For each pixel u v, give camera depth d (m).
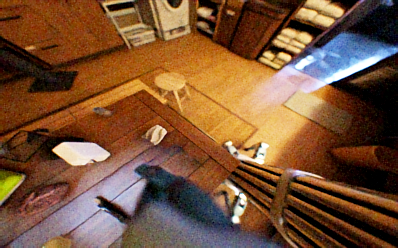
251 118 1.170
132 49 1.600
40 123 0.595
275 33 1.337
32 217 0.219
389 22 2.218
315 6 0.948
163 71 1.424
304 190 0.249
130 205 0.237
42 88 1.171
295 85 1.456
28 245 0.202
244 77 1.465
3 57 0.867
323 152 1.041
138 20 1.718
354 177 0.952
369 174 0.970
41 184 0.246
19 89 1.162
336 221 0.181
